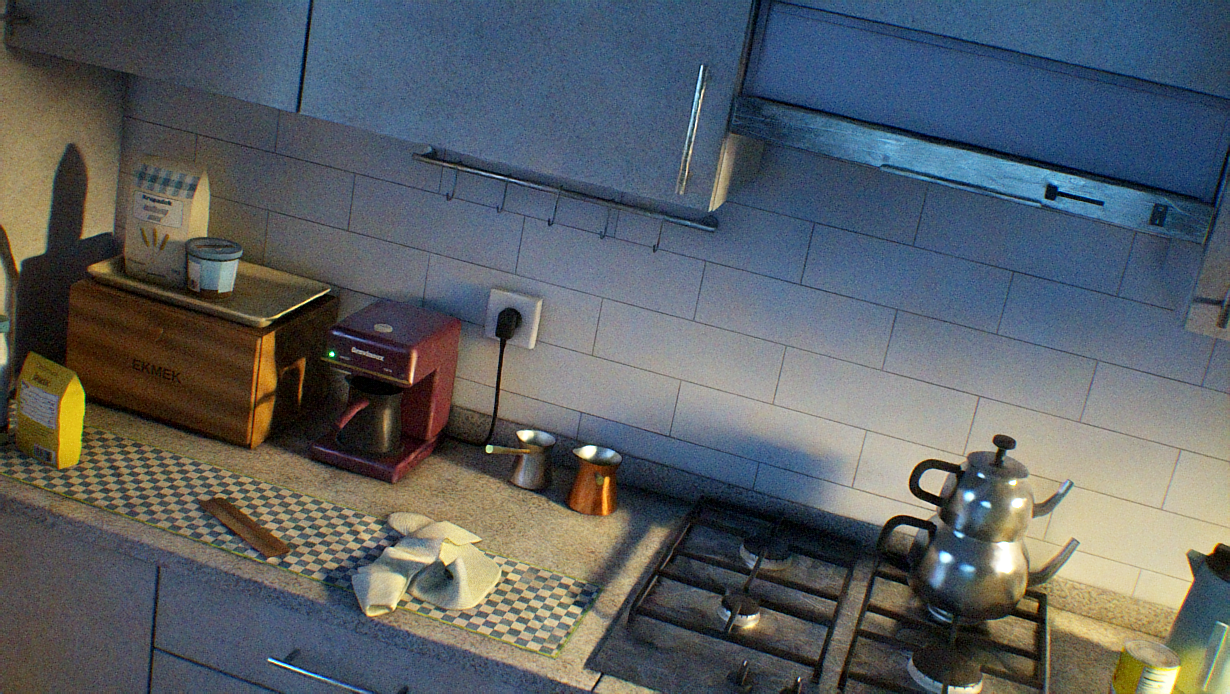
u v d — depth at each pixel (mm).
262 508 2049
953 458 2190
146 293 2231
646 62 1841
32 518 1950
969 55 1754
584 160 1898
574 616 1921
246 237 2448
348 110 1978
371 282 2400
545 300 2318
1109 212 1722
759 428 2268
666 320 2267
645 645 1877
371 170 2349
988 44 1716
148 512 1977
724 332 2245
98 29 2060
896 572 2220
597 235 2265
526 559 2051
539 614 1910
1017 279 2095
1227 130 1689
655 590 2023
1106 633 2144
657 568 2013
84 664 2029
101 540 1924
